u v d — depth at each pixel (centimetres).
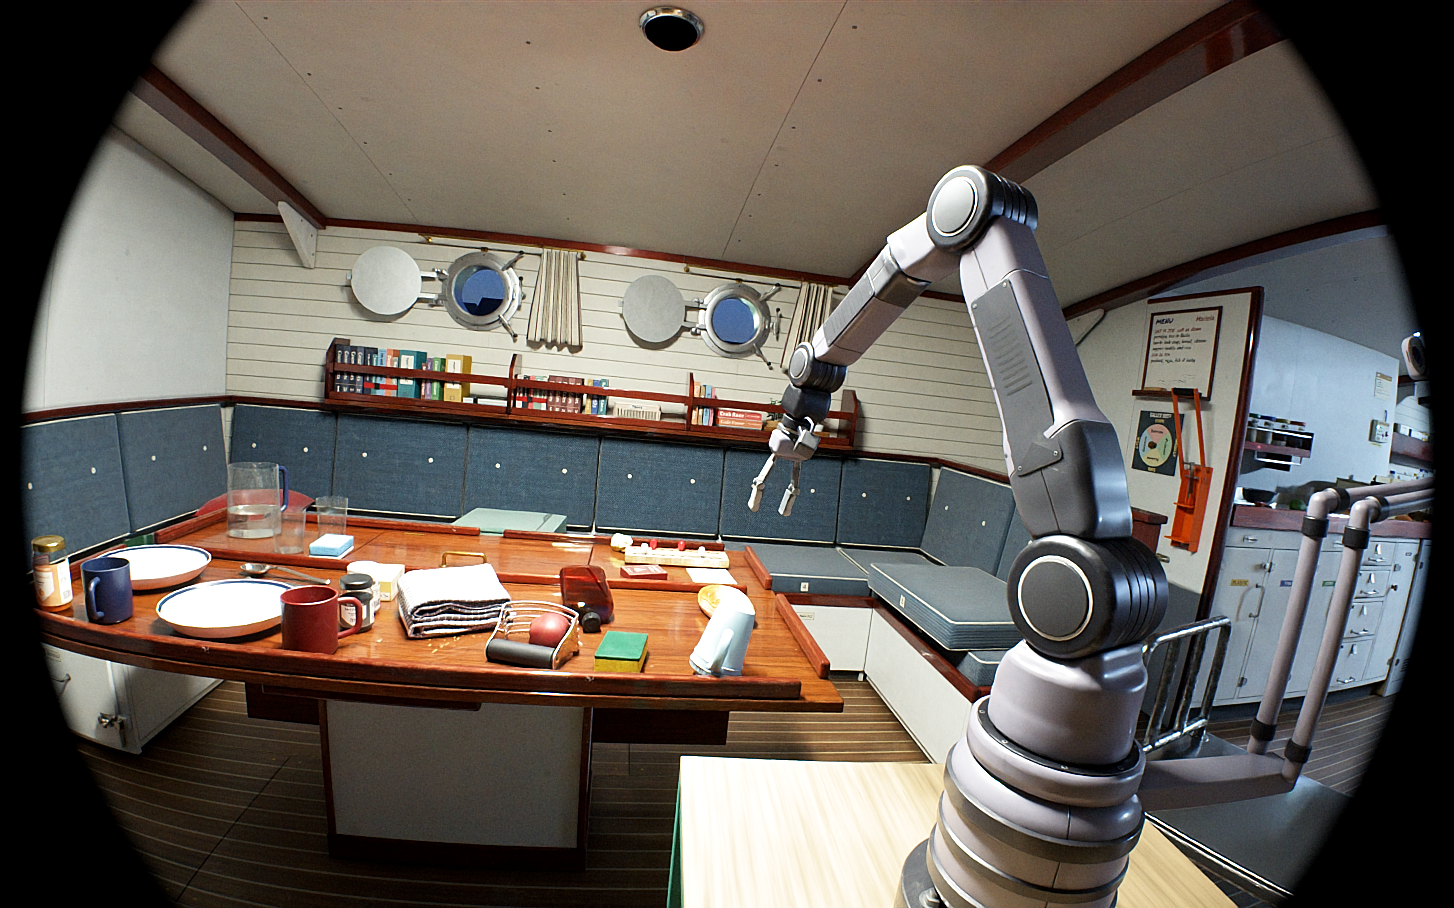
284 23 129.2
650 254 286.9
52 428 157.2
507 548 152.3
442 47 143.5
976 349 318.1
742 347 296.0
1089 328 302.7
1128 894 57.0
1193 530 232.8
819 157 191.7
